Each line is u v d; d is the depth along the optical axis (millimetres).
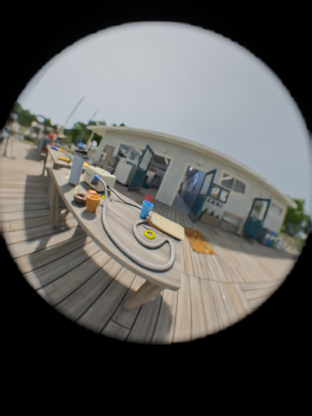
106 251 190
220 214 3004
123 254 194
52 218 415
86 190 459
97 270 377
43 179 835
